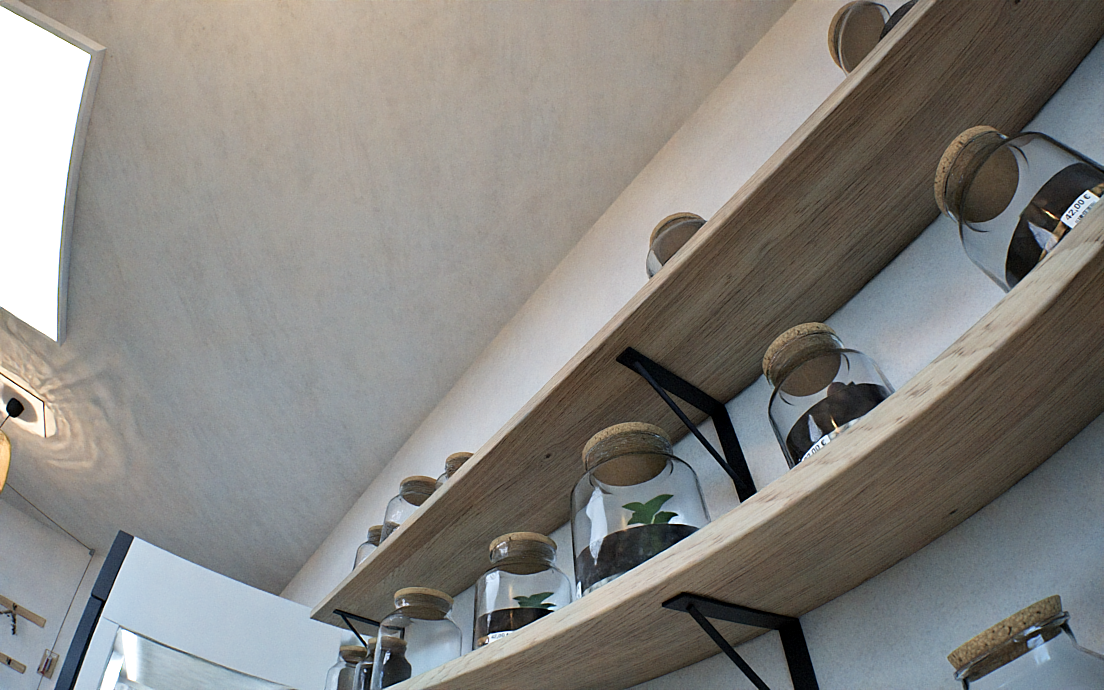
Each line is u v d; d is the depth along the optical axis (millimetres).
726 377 639
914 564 370
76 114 1007
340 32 1021
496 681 511
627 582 380
